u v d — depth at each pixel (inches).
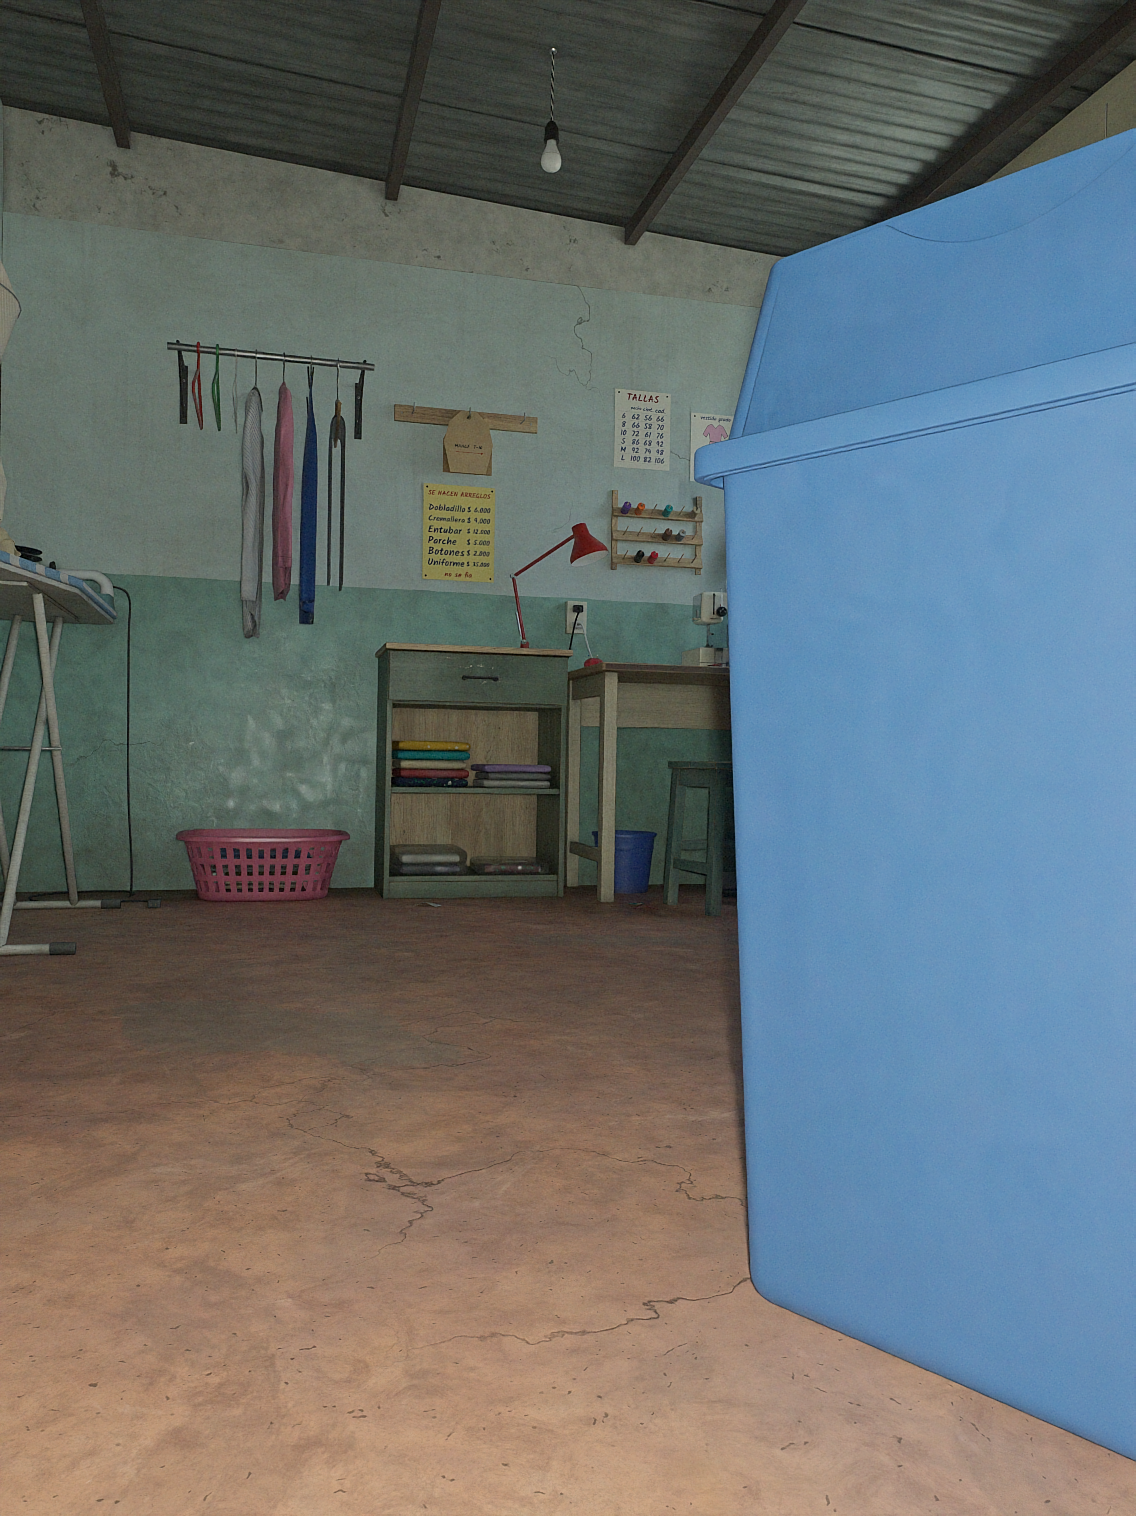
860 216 160.60
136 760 150.51
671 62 130.04
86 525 149.25
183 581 152.14
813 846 36.12
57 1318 36.67
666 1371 33.96
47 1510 27.52
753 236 168.93
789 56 127.48
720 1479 29.01
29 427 147.72
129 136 149.83
